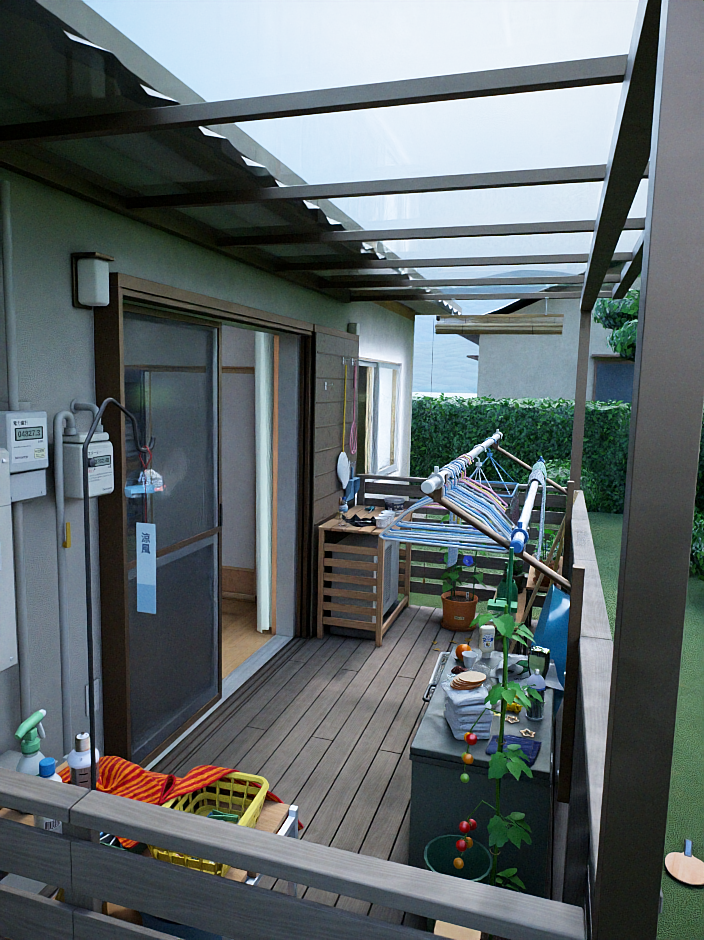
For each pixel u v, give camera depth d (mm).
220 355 3556
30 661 2350
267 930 1056
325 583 4986
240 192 2471
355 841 2656
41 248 2285
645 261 841
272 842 1076
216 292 3438
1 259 2127
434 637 4832
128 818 1127
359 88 1583
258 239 3239
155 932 1136
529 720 2531
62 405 2426
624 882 904
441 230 2974
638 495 844
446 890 983
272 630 4809
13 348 2124
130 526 2897
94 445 2378
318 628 4757
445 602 4988
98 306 2540
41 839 1179
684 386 815
